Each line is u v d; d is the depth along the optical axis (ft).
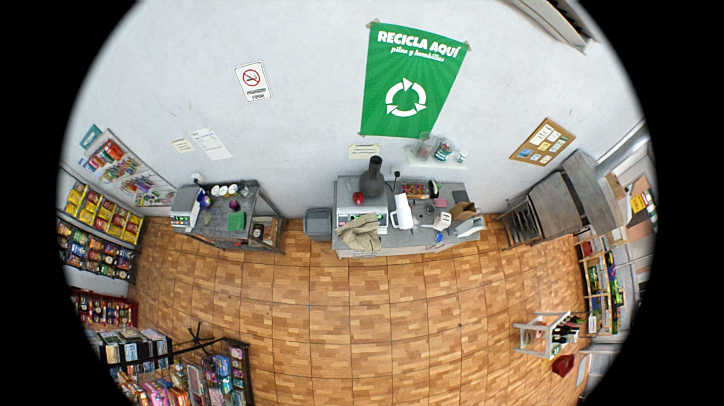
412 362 4.411
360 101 2.362
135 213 5.399
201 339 3.833
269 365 4.089
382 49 1.602
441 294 5.608
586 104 1.253
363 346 4.735
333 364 4.364
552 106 1.737
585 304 4.176
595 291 3.639
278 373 3.978
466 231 3.414
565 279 5.340
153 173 2.997
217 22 0.897
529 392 2.599
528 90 1.672
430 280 5.869
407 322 5.152
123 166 2.094
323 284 5.718
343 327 5.041
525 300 5.177
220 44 1.174
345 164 3.800
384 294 5.631
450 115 2.517
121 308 2.627
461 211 3.574
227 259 5.809
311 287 5.641
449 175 4.245
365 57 1.713
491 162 3.636
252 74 1.710
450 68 1.736
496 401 2.905
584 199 2.369
